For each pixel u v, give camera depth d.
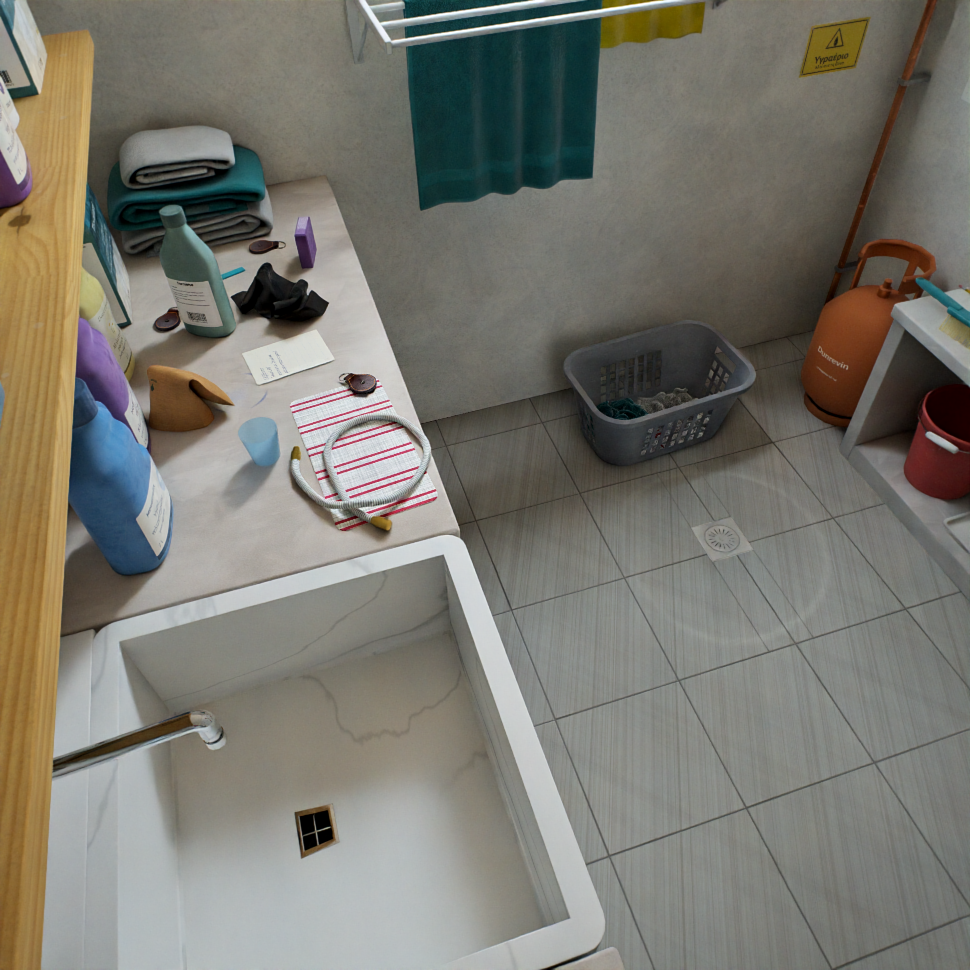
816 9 2.038
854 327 2.324
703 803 1.790
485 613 1.089
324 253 1.714
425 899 1.034
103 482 1.015
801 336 2.896
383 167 1.989
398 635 1.273
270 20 1.686
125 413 1.228
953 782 1.803
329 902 1.036
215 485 1.267
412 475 1.265
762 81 2.137
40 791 0.509
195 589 1.132
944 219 2.285
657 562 2.240
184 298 1.461
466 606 1.098
